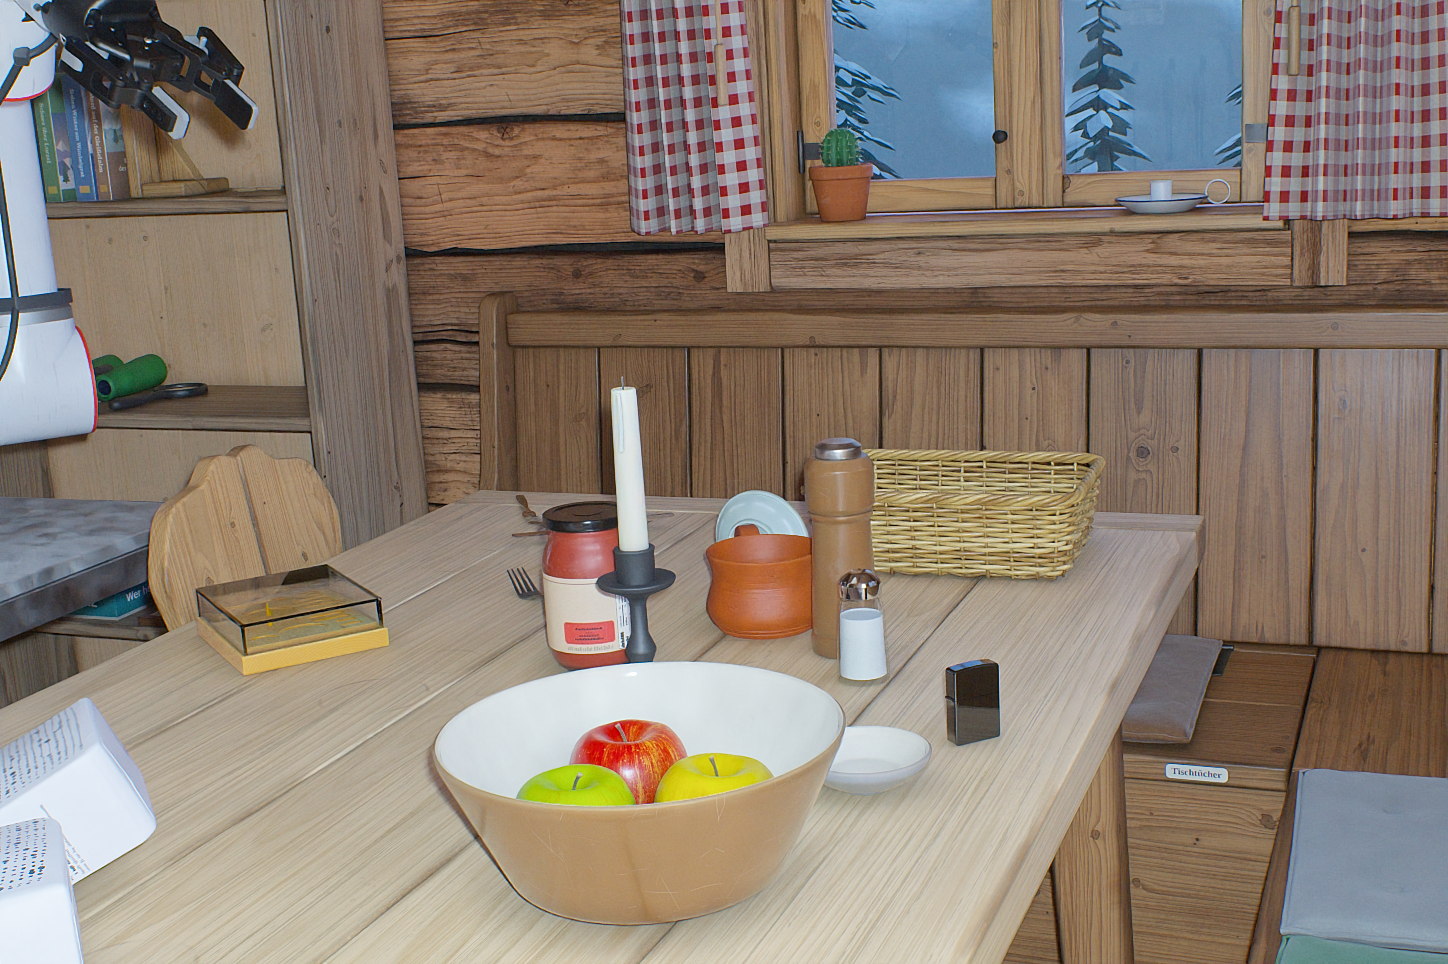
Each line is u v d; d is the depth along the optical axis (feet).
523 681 4.721
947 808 3.753
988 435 8.074
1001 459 5.884
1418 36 6.933
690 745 3.759
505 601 5.478
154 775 4.198
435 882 3.538
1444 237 7.436
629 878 3.152
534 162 8.792
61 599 5.821
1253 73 7.689
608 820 3.061
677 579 5.613
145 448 10.004
